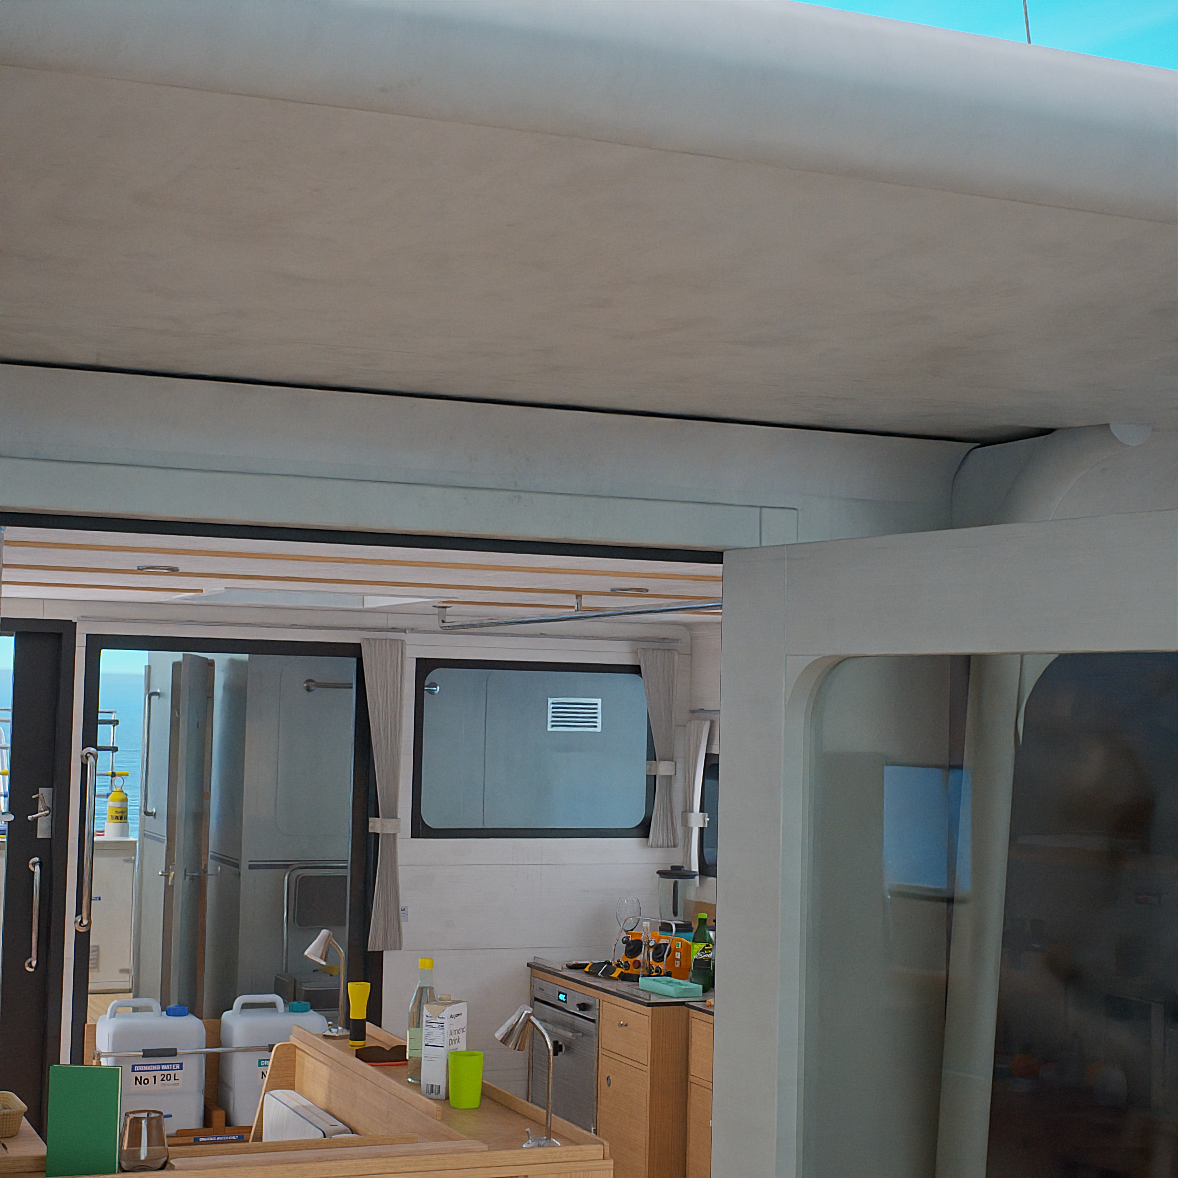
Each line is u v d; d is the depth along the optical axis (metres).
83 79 1.081
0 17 1.002
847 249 1.362
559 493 2.127
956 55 1.192
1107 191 1.253
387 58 1.066
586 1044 6.466
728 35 1.129
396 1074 4.656
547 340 1.625
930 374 1.743
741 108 1.141
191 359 1.856
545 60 1.090
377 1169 3.664
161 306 1.522
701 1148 5.953
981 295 1.468
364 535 2.097
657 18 1.113
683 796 7.189
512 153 1.190
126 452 1.966
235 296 1.479
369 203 1.258
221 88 1.066
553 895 6.992
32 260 1.381
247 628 6.638
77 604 6.440
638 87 1.114
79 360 1.876
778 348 1.638
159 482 1.971
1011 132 1.204
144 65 1.041
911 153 1.193
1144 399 1.849
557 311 1.516
